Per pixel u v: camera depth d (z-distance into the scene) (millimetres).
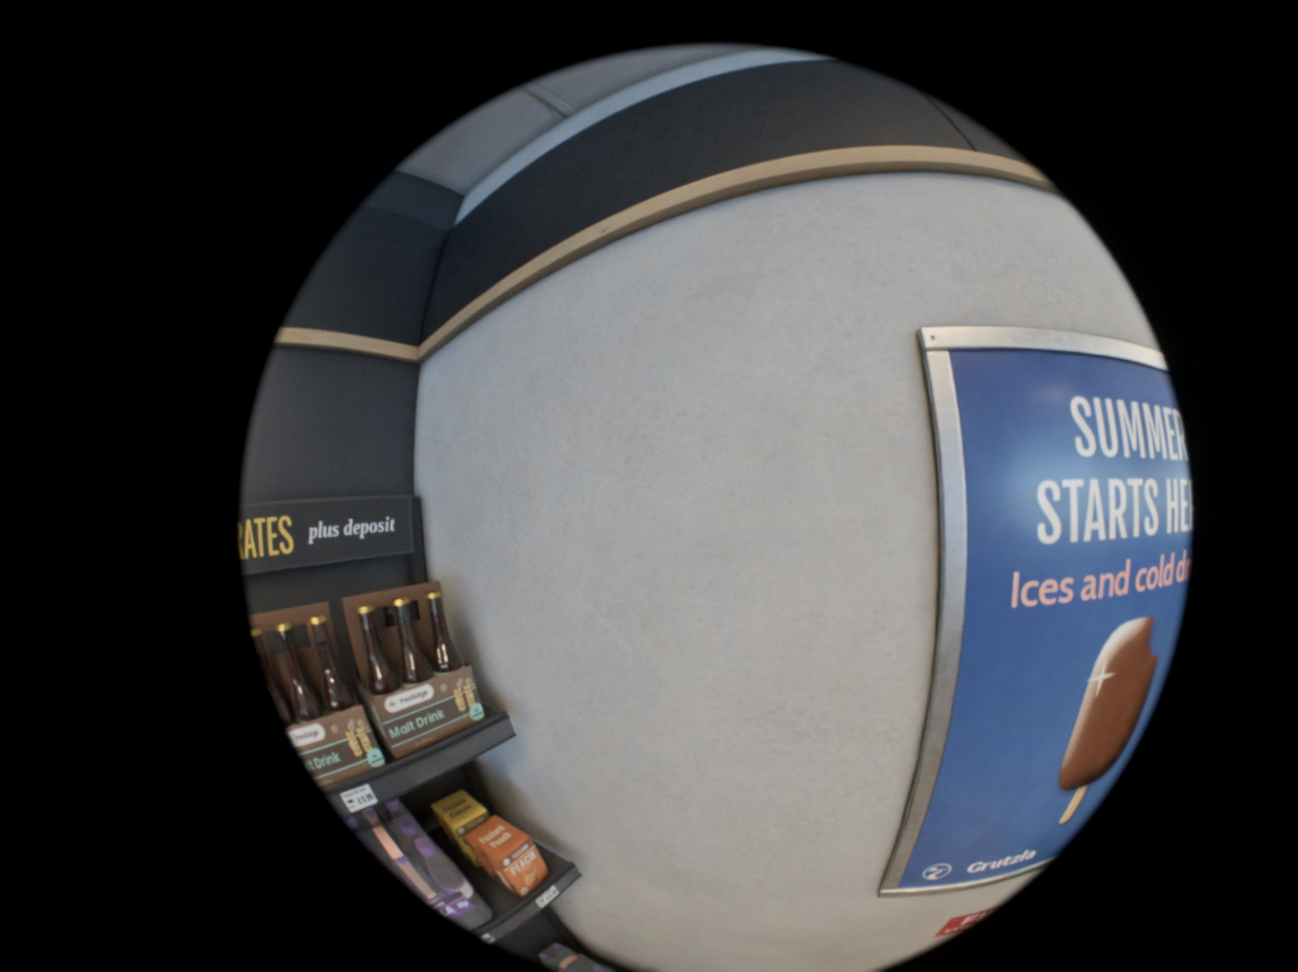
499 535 558
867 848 350
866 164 284
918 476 324
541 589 523
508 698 593
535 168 502
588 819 546
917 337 311
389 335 575
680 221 401
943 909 290
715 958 479
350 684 468
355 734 284
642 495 441
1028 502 274
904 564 334
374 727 373
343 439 516
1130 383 202
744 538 396
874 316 326
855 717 358
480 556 586
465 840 450
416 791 534
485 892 379
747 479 391
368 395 564
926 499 322
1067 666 254
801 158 308
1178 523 176
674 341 414
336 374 473
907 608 334
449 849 467
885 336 324
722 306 388
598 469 466
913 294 307
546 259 467
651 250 420
